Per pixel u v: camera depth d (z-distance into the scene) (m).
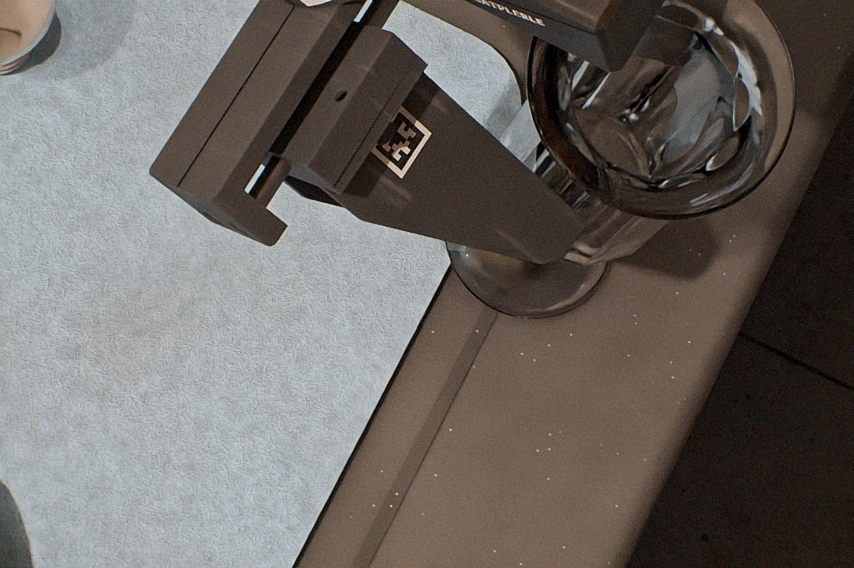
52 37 0.664
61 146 0.656
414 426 0.645
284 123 0.484
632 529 0.643
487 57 0.671
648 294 0.659
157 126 0.659
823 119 0.677
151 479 0.633
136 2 0.669
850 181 1.267
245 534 0.630
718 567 1.207
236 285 0.648
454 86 0.668
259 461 0.636
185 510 0.631
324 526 0.636
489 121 0.666
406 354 0.650
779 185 0.670
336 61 0.494
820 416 1.232
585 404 0.650
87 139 0.657
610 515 0.642
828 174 1.268
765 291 1.248
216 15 0.669
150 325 0.644
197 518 0.631
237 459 0.636
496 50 0.676
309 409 0.640
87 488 0.631
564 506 0.642
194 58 0.665
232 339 0.644
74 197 0.652
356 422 0.640
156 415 0.637
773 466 1.223
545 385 0.651
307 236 0.653
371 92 0.488
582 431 0.648
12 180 0.653
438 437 0.645
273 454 0.636
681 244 0.664
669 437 0.650
